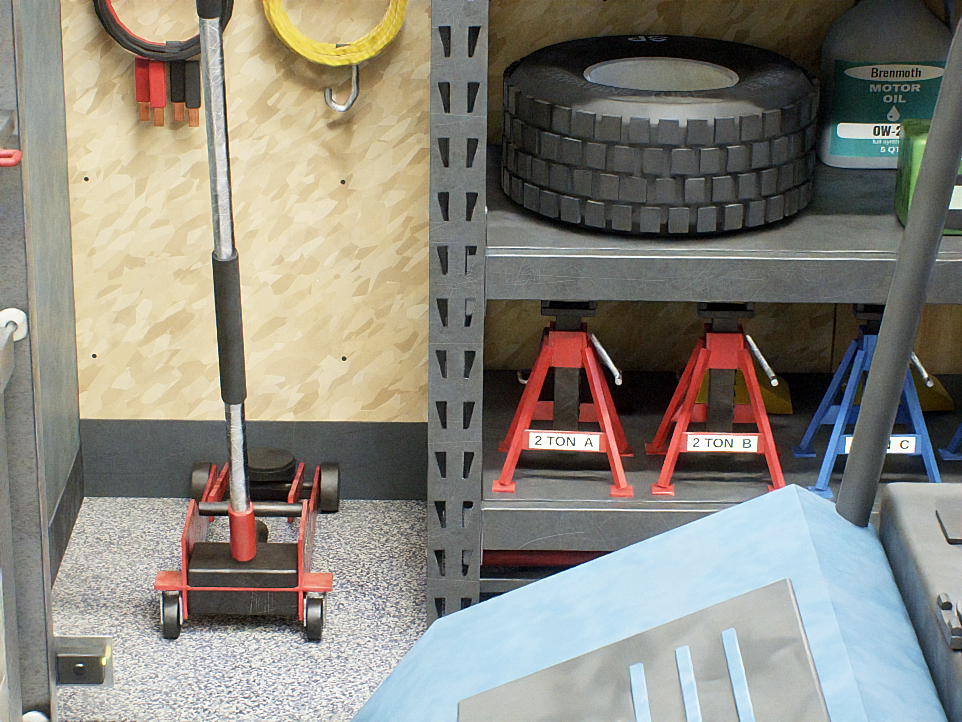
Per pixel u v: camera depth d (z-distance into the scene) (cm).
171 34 383.5
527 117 346.1
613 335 401.8
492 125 389.1
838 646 192.0
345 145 390.1
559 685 203.5
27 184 299.0
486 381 396.9
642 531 352.7
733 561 212.1
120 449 407.8
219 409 405.9
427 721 209.3
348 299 399.3
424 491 410.9
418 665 221.4
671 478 361.5
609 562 221.7
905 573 209.8
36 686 324.7
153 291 398.5
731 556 213.1
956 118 205.8
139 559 388.8
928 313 400.9
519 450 356.4
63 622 368.2
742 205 342.9
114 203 393.2
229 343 335.4
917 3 370.9
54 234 379.3
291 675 353.7
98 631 365.6
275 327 400.9
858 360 355.0
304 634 365.6
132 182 392.0
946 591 200.9
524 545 353.3
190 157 390.6
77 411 404.5
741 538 215.4
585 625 212.5
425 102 387.7
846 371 361.9
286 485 405.4
